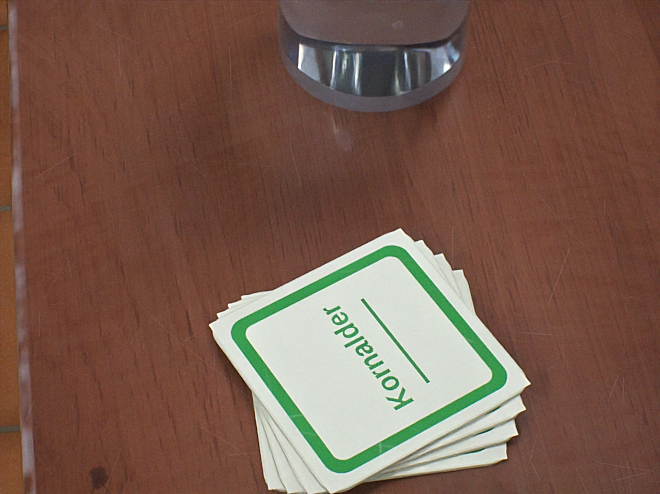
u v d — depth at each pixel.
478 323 0.666
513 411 0.643
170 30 0.781
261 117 0.746
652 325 0.675
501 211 0.712
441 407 0.642
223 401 0.654
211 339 0.672
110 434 0.644
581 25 0.782
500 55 0.770
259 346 0.660
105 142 0.738
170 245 0.702
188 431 0.645
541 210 0.713
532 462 0.636
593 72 0.763
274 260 0.697
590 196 0.717
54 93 0.757
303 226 0.708
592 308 0.681
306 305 0.672
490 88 0.757
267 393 0.646
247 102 0.752
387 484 0.630
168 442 0.642
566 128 0.742
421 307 0.672
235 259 0.697
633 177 0.724
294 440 0.633
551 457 0.637
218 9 0.790
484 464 0.633
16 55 0.772
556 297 0.684
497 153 0.733
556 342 0.670
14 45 0.777
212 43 0.775
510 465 0.635
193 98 0.754
